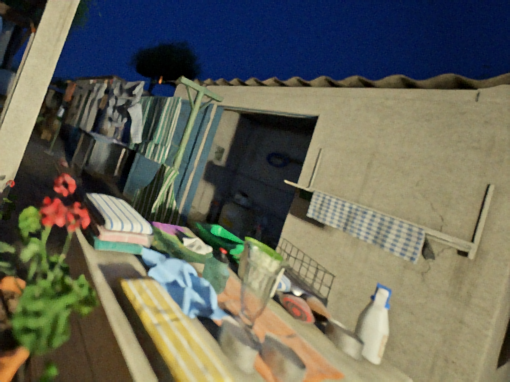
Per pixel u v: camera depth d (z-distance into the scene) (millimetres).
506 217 1051
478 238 1085
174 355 399
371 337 632
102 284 549
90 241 698
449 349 1066
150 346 415
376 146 1473
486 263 1056
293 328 646
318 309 729
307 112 1861
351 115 1625
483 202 1109
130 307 486
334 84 1801
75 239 710
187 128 1493
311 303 744
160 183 1508
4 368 361
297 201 1732
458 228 1143
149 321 452
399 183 1345
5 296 483
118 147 3785
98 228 692
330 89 1782
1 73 6003
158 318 467
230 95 2551
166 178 1448
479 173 1142
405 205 1302
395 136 1417
